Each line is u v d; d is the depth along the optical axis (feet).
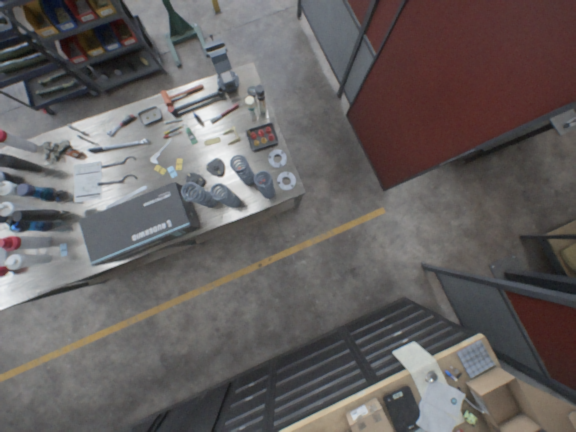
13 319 7.258
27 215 4.260
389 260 7.582
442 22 3.675
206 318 7.293
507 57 3.057
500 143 7.277
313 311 7.341
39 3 5.729
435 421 4.160
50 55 6.492
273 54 8.651
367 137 7.359
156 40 8.709
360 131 7.633
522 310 4.620
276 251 7.605
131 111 5.287
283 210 7.115
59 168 5.084
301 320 7.300
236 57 8.624
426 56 4.191
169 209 4.422
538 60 2.779
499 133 3.536
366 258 7.588
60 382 7.007
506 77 3.158
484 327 5.927
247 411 5.226
